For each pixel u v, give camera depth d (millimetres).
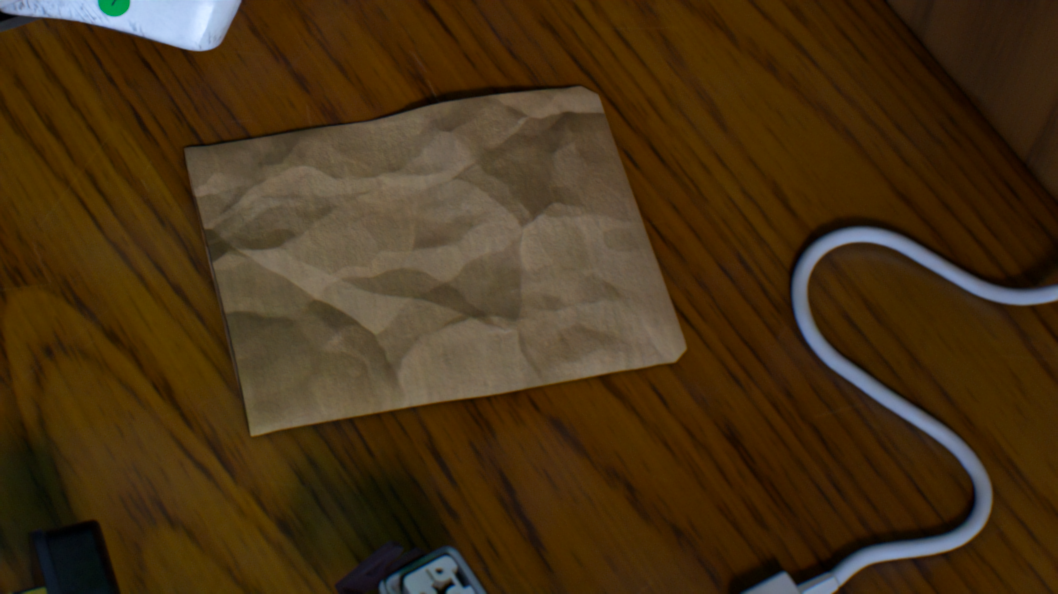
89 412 1040
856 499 1026
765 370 1057
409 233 1086
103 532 1012
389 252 1079
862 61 1142
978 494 1023
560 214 1087
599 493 1025
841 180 1108
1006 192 1106
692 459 1034
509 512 1020
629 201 1096
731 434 1041
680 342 1061
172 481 1024
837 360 1053
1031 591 1006
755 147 1116
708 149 1115
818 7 1158
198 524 1014
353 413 1039
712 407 1047
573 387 1051
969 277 1076
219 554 1008
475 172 1097
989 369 1059
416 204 1094
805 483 1030
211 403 1043
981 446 1040
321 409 1038
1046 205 1103
